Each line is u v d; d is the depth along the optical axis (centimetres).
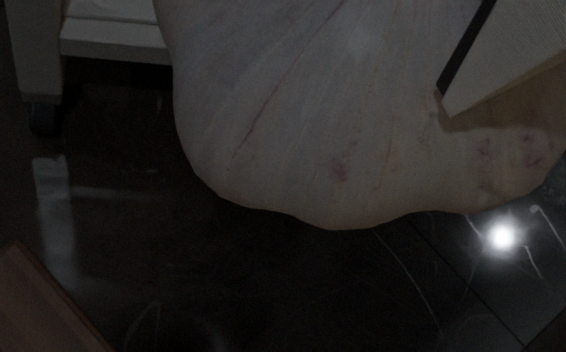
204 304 117.4
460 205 13.9
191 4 13.2
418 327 119.6
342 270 120.4
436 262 122.0
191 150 13.8
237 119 13.0
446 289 121.3
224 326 117.0
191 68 13.4
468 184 13.3
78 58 124.0
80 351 39.7
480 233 123.7
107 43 102.6
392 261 121.4
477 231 123.7
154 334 115.8
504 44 10.4
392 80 12.4
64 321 40.0
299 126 12.8
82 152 120.8
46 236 117.5
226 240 119.8
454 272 121.9
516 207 125.2
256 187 13.7
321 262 120.4
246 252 119.7
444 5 12.1
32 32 100.8
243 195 13.9
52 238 117.5
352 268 120.6
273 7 12.6
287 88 12.7
